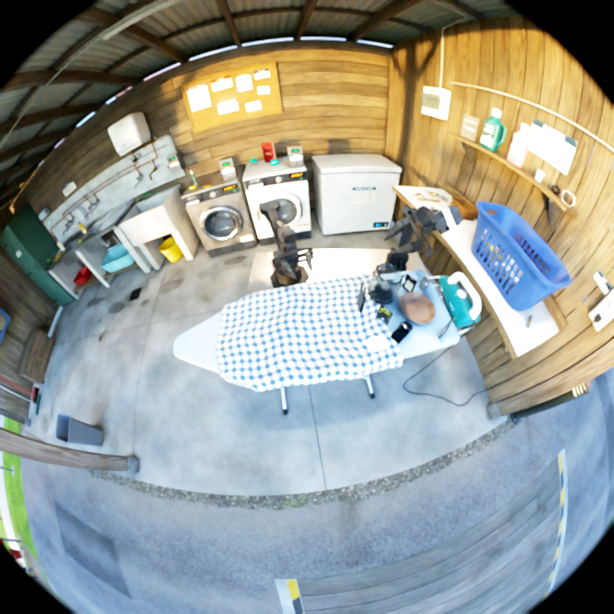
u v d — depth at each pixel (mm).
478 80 423
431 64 635
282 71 1153
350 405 1387
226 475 1159
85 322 2100
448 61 486
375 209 2125
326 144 1943
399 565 640
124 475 1078
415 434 1206
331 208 2079
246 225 2131
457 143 957
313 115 1628
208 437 1318
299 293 840
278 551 821
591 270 316
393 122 1576
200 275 2250
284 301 825
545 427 897
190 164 1869
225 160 1548
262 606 476
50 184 1148
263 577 674
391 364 666
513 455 895
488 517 667
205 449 1266
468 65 384
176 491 1066
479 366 1318
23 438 298
